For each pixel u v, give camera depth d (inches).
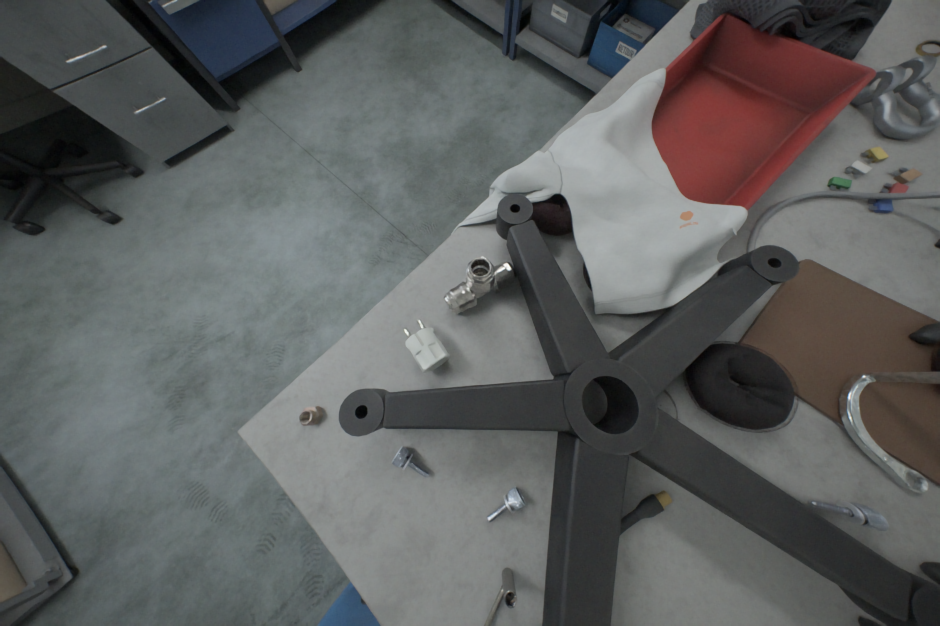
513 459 10.87
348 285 53.49
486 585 9.79
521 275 11.63
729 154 14.95
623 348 10.67
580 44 61.78
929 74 16.14
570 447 9.32
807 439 11.12
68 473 44.88
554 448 10.98
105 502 43.68
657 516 10.35
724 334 12.30
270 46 63.68
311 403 11.54
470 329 12.43
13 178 56.13
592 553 8.14
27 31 44.03
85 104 49.90
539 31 65.53
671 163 14.87
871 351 11.92
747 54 15.66
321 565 40.82
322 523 10.34
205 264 54.87
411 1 76.95
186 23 54.24
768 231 13.75
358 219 57.87
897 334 12.12
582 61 63.74
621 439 8.92
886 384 11.56
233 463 44.71
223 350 49.94
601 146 12.86
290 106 66.70
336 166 61.84
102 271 54.42
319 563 40.89
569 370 9.65
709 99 16.04
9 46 43.93
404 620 9.56
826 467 10.86
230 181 60.54
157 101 53.26
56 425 46.83
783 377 10.57
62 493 44.17
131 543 42.18
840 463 10.90
